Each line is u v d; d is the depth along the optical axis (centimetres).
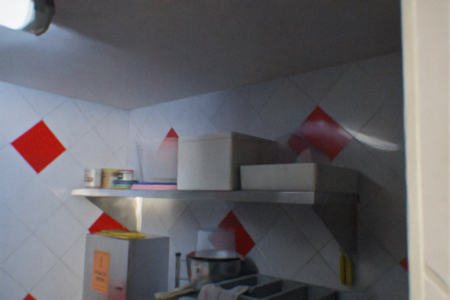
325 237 139.1
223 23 110.1
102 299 184.7
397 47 124.7
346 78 139.6
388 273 123.6
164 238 191.7
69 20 110.5
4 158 174.7
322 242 139.7
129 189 163.5
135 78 165.4
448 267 18.2
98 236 192.3
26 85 180.5
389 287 123.0
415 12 20.4
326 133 142.8
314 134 146.1
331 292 127.3
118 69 153.7
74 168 200.7
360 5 98.0
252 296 130.4
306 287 136.8
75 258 198.5
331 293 126.7
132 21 110.2
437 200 18.8
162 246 190.4
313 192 106.1
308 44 123.9
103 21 110.6
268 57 136.5
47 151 190.1
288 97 155.5
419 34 20.1
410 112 20.0
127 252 175.0
